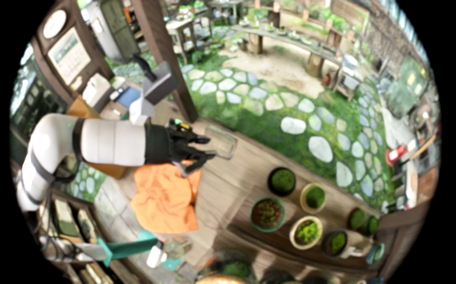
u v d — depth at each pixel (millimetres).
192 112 582
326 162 1285
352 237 255
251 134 1528
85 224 825
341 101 1646
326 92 1745
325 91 1755
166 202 461
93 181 1388
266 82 1885
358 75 1251
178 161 248
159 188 490
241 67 2093
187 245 347
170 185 488
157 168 524
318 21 1888
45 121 67
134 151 188
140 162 205
